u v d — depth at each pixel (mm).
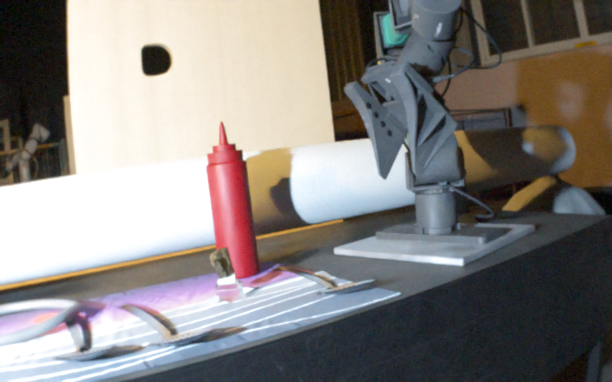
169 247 750
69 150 2742
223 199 681
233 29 1262
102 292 689
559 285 712
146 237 712
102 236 672
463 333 592
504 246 707
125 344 465
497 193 4992
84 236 657
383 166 648
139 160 1179
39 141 4165
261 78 1305
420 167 596
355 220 1126
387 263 698
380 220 1086
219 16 1243
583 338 775
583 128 3923
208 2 1227
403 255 697
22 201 619
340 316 501
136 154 1174
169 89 1200
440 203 749
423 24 587
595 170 3881
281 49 1325
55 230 632
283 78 1333
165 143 1205
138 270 825
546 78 4182
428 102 588
